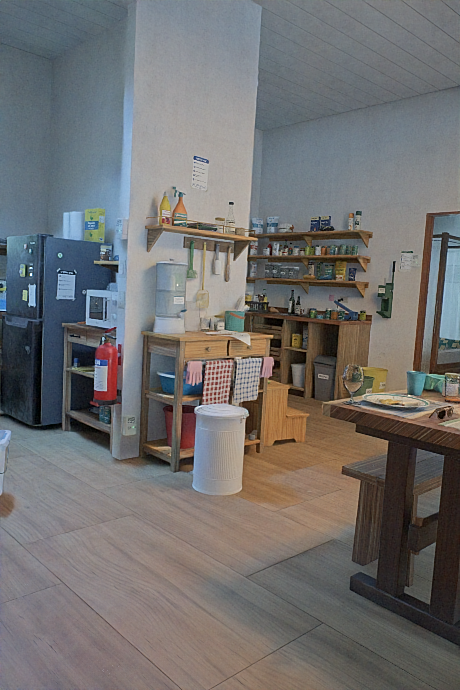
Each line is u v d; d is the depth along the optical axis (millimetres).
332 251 6377
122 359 3689
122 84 4504
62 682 1650
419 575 2409
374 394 2317
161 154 3701
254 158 7330
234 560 2450
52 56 5303
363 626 2014
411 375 2465
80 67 4989
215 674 1721
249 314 6766
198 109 3864
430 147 5700
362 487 2450
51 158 5450
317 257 6511
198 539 2634
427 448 1991
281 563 2447
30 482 3244
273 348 6597
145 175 3636
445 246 6860
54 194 5425
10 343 4495
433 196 5691
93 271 4486
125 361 3690
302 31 4510
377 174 6155
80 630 1900
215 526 2788
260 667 1764
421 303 5832
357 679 1734
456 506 1924
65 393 4344
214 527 2775
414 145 5827
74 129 5101
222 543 2606
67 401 4362
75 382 4487
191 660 1779
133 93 3511
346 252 6355
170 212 3801
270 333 6730
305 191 6895
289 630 1966
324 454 4142
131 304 3673
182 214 3726
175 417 3519
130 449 3795
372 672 1771
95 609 2026
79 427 4515
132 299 3674
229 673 1729
